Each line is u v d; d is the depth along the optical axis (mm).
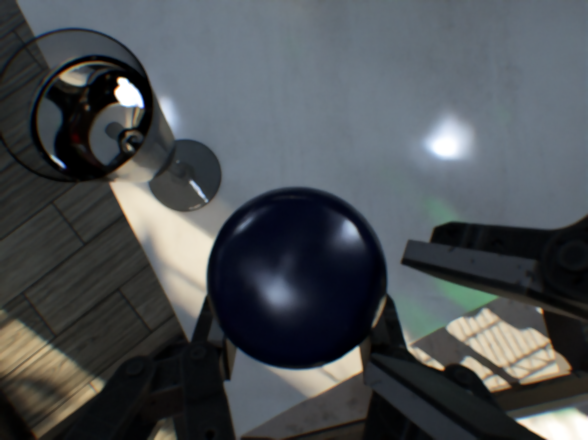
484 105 393
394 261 383
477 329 1041
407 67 395
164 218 383
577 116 393
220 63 394
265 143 389
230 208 385
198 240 382
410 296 381
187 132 389
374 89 393
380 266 112
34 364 1271
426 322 379
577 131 392
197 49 394
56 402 1264
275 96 392
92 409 110
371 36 396
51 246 1295
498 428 73
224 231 113
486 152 390
